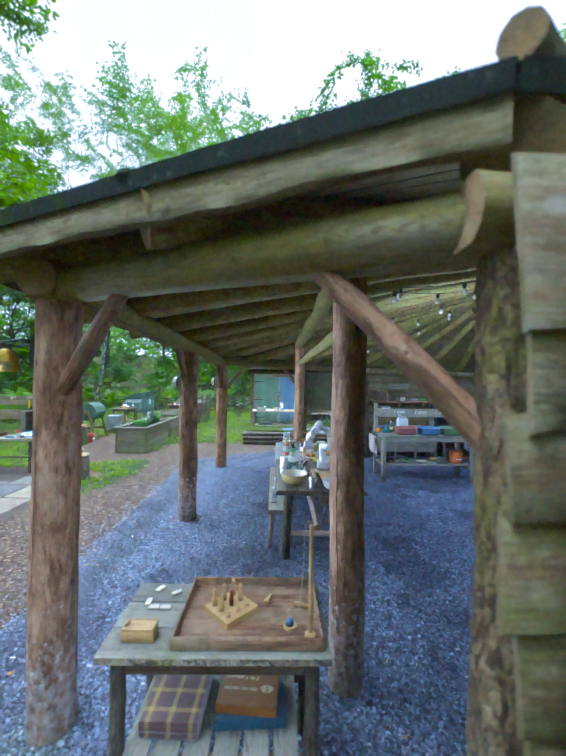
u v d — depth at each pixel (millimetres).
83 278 1477
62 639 1657
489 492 735
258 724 1411
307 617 1485
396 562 3328
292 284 2806
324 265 952
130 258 1337
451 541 3765
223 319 3476
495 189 683
